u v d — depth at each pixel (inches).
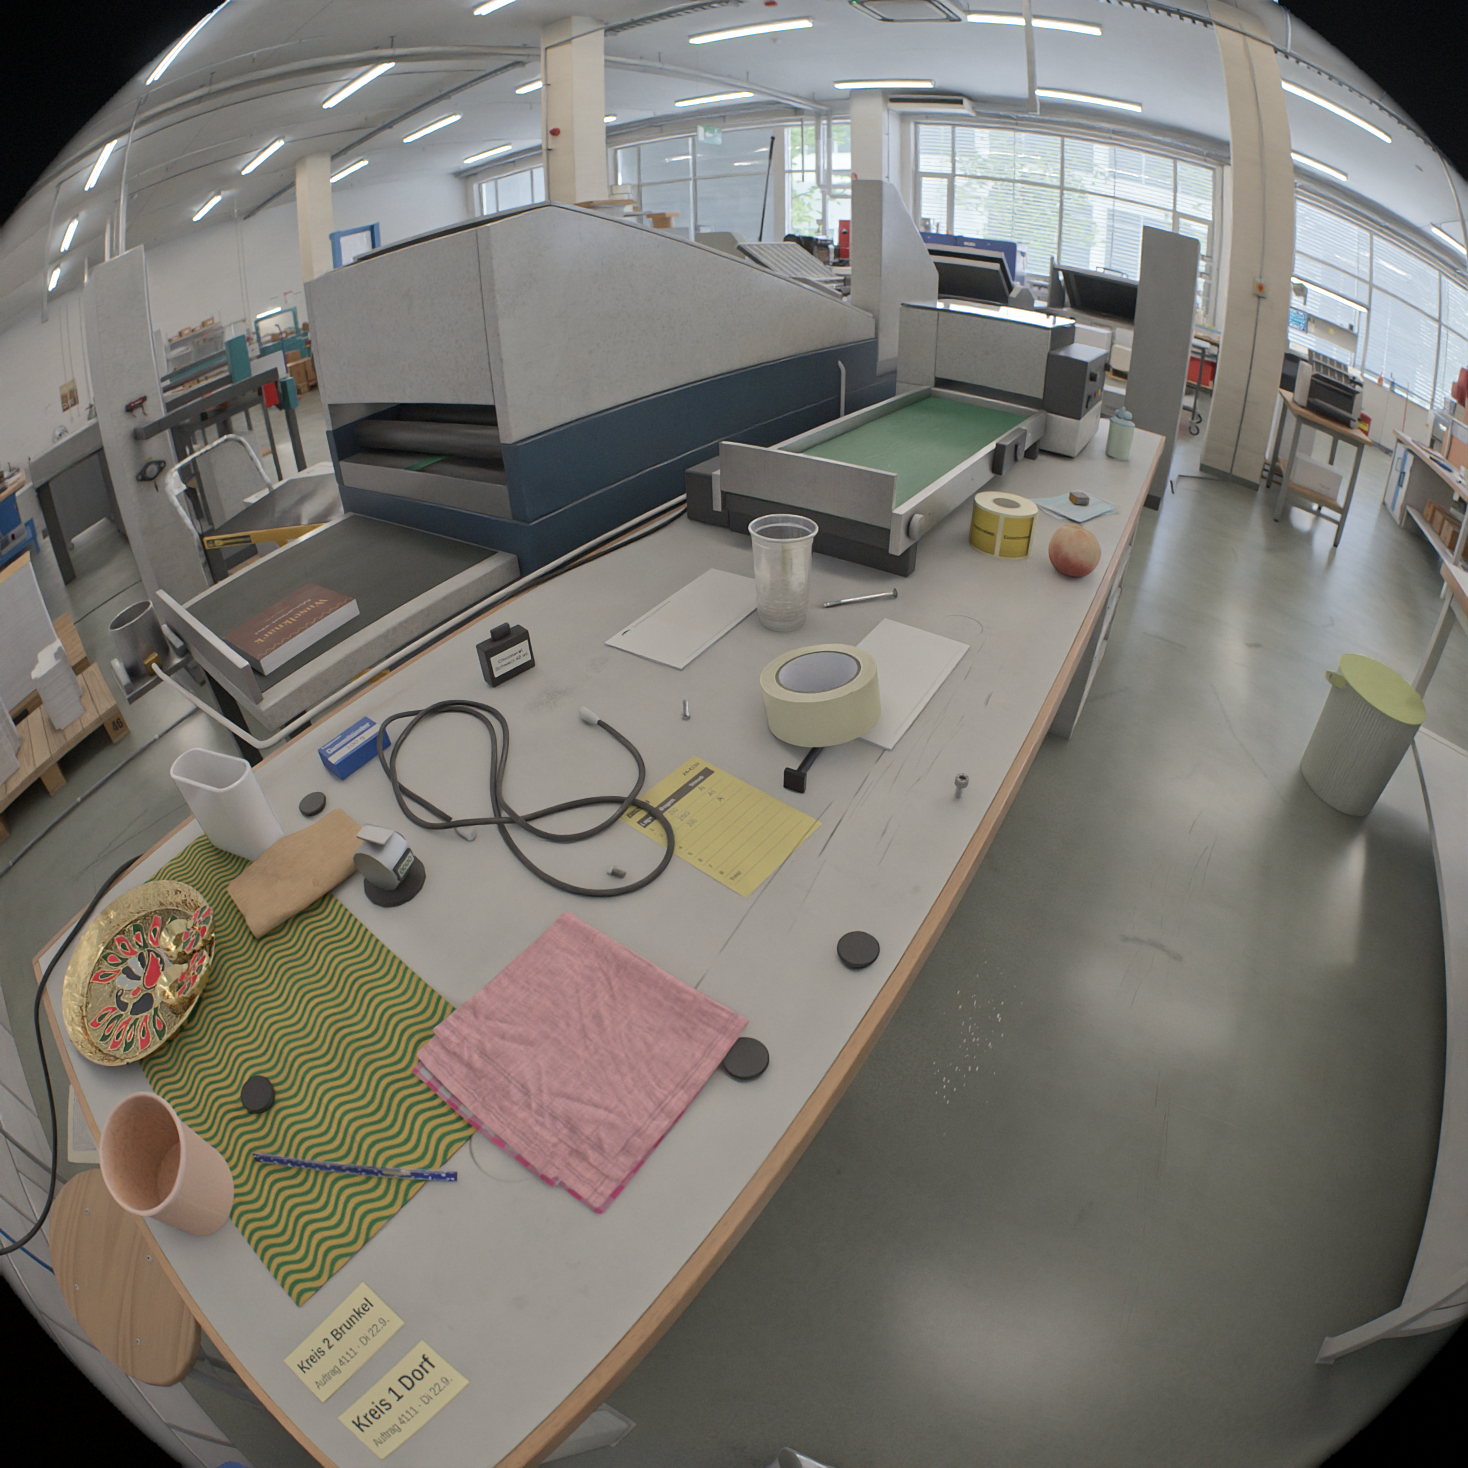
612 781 26.86
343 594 40.95
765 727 29.19
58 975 17.88
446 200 514.82
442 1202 14.74
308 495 72.39
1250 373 136.48
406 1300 12.44
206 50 58.27
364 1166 15.04
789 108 349.54
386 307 37.49
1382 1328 17.45
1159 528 124.62
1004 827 65.19
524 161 478.18
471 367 36.62
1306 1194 34.12
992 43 179.38
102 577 132.62
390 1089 17.04
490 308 33.27
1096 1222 36.82
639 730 29.15
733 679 31.77
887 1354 31.63
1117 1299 32.12
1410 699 57.10
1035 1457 24.05
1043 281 342.28
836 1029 19.02
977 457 43.71
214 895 21.91
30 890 55.01
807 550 32.14
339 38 109.74
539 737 28.91
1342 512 123.76
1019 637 34.49
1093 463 58.90
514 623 36.11
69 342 277.28
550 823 25.21
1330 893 55.78
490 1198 14.99
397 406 53.25
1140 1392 26.10
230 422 117.15
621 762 27.68
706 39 199.93
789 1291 35.37
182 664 38.53
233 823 21.70
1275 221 106.36
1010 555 41.16
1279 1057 43.80
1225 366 140.78
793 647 33.71
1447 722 77.23
